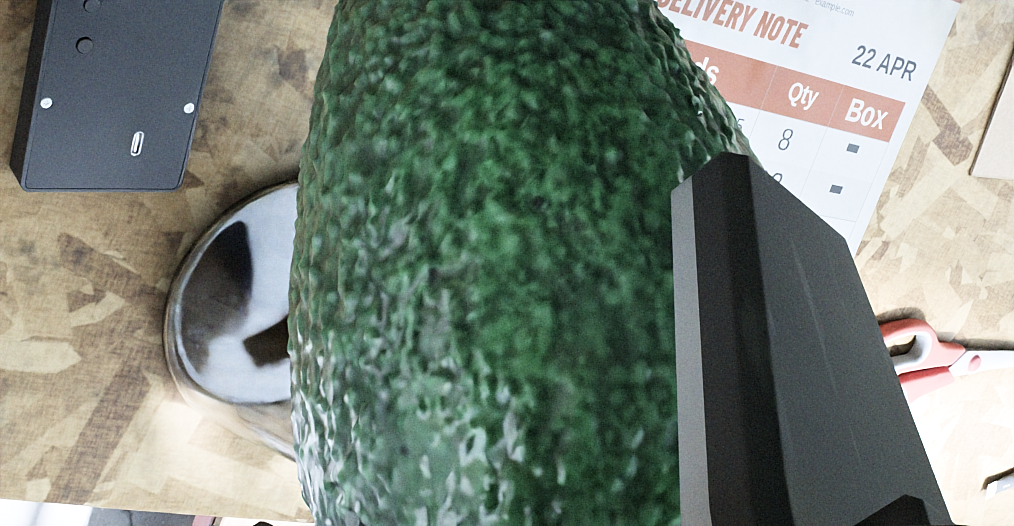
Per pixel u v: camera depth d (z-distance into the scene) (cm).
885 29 70.1
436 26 16.5
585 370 15.0
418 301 15.5
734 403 11.9
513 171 15.5
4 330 50.1
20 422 51.9
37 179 47.0
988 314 86.2
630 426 15.0
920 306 81.7
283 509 60.8
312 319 16.6
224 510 59.0
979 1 73.6
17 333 50.5
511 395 15.0
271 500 60.2
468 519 15.3
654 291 15.3
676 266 14.2
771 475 11.1
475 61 16.1
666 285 15.3
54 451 53.3
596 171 15.5
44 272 50.1
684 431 12.2
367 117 16.4
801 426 11.9
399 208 15.8
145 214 51.5
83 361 52.4
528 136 15.6
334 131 16.9
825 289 14.3
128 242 51.5
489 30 16.3
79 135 47.0
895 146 74.2
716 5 63.0
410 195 15.8
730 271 13.3
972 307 84.8
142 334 53.4
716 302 13.1
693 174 15.2
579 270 15.2
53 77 45.4
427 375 15.3
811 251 14.6
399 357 15.5
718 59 64.4
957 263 82.1
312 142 17.4
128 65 46.6
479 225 15.4
